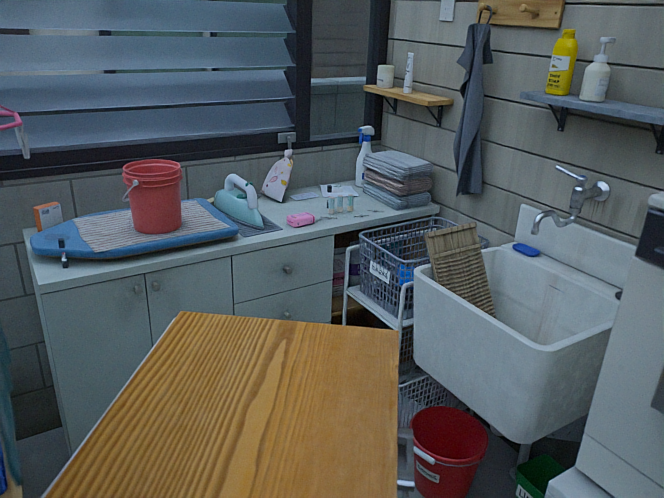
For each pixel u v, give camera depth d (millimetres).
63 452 2097
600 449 1207
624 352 1112
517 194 1950
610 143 1614
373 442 1113
